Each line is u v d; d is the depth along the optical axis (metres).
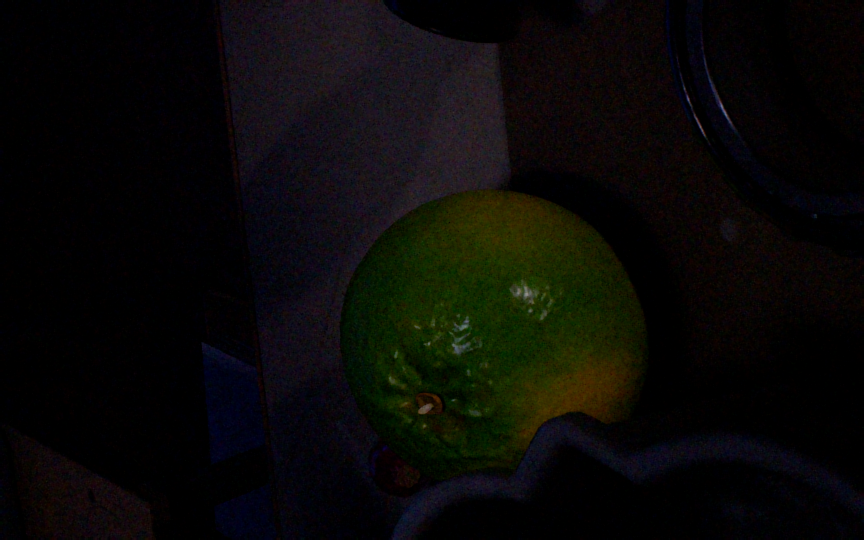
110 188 2.200
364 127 0.507
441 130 0.479
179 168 2.054
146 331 2.228
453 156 0.478
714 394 0.421
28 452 1.352
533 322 0.394
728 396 0.346
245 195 0.567
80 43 2.160
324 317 0.551
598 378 0.400
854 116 0.363
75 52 2.176
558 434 0.322
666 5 0.360
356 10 0.494
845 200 0.335
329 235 0.536
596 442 0.314
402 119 0.492
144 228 2.159
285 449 0.591
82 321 1.651
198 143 2.005
